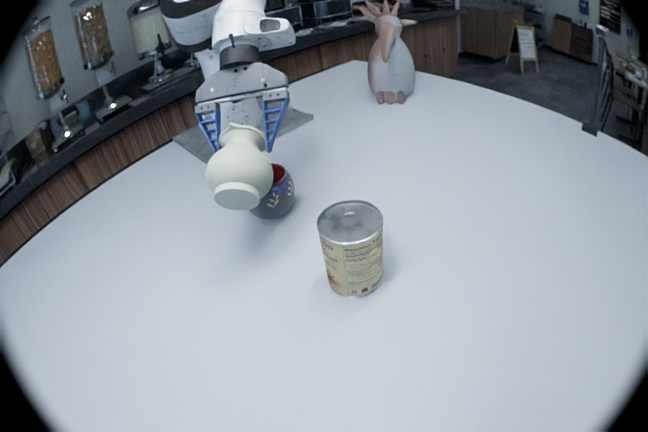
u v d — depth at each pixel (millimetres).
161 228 623
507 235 501
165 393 349
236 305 464
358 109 937
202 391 355
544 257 450
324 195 641
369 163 709
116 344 409
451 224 540
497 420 278
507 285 426
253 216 618
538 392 289
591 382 267
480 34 4036
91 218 690
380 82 932
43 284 516
